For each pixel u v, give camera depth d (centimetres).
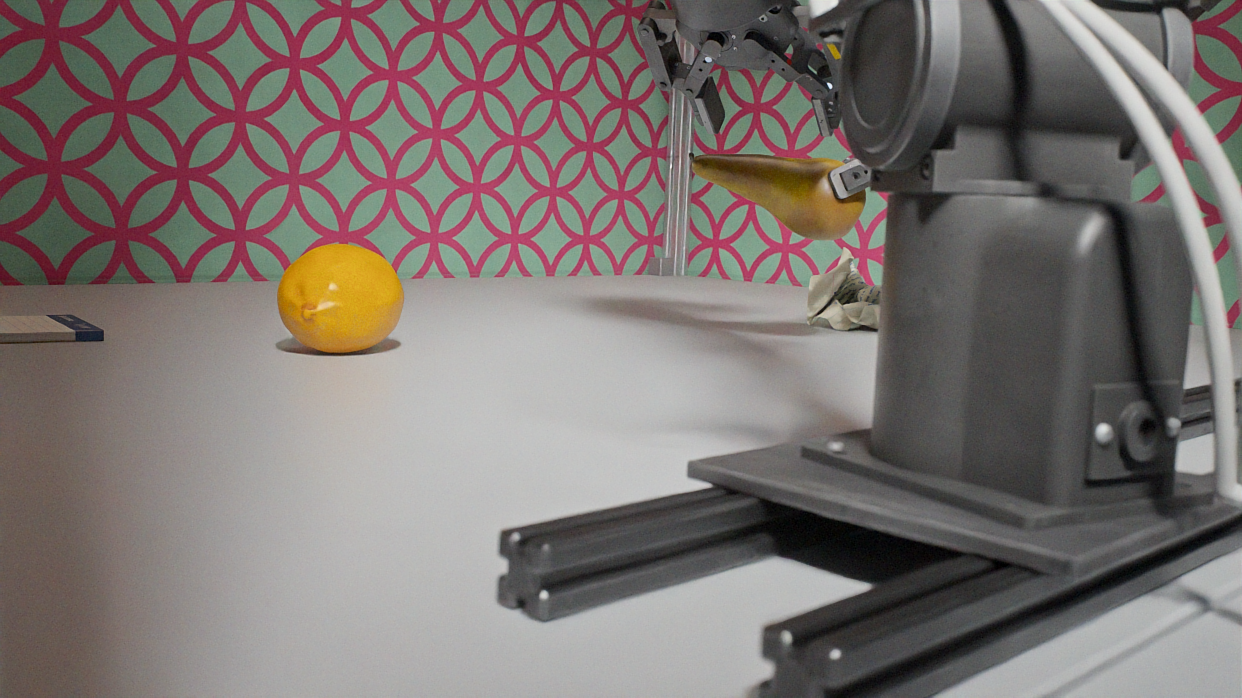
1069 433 30.6
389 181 146.3
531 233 163.0
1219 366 28.6
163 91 125.6
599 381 69.8
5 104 115.1
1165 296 31.6
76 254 121.3
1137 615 31.8
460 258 155.2
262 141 134.0
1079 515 30.7
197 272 130.5
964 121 32.5
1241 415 29.5
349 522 37.7
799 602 31.7
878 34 34.2
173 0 125.2
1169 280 31.6
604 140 170.5
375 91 143.4
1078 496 30.9
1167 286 31.6
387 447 49.1
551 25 161.2
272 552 34.3
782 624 24.2
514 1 156.4
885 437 35.5
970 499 31.5
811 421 59.3
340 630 28.4
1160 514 32.2
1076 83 32.5
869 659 23.6
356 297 73.7
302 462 45.8
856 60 35.7
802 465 36.6
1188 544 36.0
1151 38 32.9
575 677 26.1
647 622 29.8
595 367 75.7
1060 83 32.4
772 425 57.8
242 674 25.6
